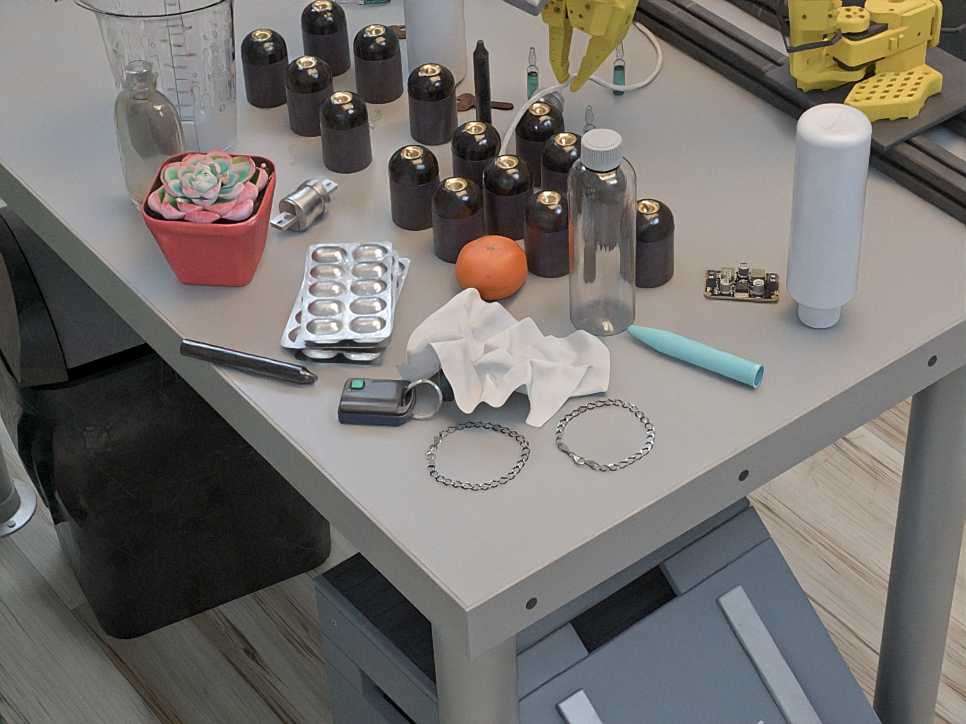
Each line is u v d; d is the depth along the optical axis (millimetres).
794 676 1853
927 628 1869
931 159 1562
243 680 2349
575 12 1569
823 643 1883
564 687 1775
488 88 1600
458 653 1443
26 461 2174
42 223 1642
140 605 2368
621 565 1349
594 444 1379
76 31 1821
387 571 1348
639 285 1505
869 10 1584
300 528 2416
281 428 1405
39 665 2379
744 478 1385
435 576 1292
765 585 1876
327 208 1581
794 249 1420
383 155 1651
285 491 2365
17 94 1745
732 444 1373
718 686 1830
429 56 1697
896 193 1583
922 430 1724
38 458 2149
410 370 1413
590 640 1841
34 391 2103
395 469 1369
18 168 1660
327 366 1453
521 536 1316
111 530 2271
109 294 1579
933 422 1710
